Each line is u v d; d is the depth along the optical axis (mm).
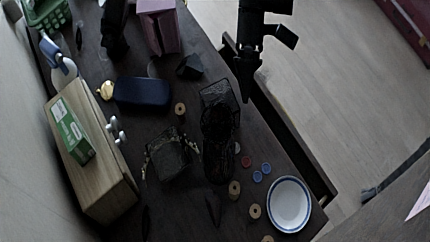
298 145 828
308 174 851
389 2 1877
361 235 542
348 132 1685
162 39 827
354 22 1938
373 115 1714
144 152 811
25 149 503
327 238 985
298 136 831
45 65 915
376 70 1813
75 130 595
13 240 319
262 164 787
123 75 890
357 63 1833
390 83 1780
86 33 948
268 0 629
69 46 934
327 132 1690
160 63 899
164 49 861
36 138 597
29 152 518
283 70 1829
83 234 606
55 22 913
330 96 1763
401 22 1856
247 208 755
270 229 736
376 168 1608
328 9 1975
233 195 732
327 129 1696
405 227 335
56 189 576
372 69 1816
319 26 1930
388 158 1623
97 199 620
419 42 1770
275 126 908
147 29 813
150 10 765
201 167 793
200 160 793
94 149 645
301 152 831
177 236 737
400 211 412
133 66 899
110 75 892
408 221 341
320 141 1675
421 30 1732
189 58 878
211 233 738
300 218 731
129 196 717
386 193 632
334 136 1681
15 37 780
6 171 386
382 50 1861
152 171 793
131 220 753
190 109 848
